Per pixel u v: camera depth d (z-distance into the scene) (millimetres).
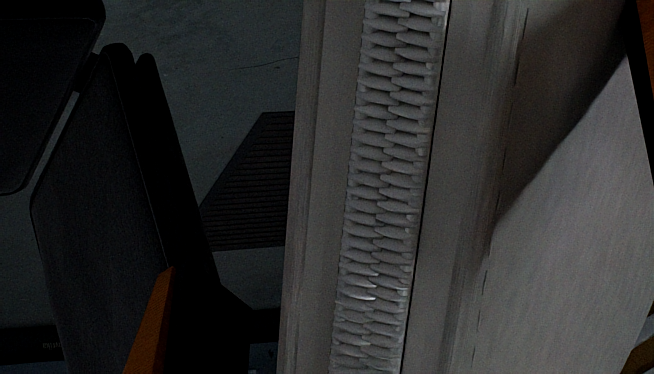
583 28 114
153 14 2642
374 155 102
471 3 95
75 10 1661
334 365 114
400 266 107
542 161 116
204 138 3148
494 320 119
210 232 3618
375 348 112
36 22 1655
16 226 3352
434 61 97
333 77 101
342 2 98
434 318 110
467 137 101
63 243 1864
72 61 1740
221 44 2795
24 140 1879
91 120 1741
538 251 124
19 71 1718
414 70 98
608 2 118
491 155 101
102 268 1770
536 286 127
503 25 95
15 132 1848
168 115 1687
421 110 100
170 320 142
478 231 105
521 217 116
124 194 1666
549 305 134
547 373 144
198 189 3383
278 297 4179
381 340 111
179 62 2824
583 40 115
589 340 161
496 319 119
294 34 2821
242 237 3699
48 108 1823
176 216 1623
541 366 141
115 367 1779
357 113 101
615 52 125
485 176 102
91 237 1777
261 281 4030
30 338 3958
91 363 1858
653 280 192
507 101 99
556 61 110
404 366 113
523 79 105
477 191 103
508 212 112
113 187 1694
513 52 97
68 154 1821
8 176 1978
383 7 96
